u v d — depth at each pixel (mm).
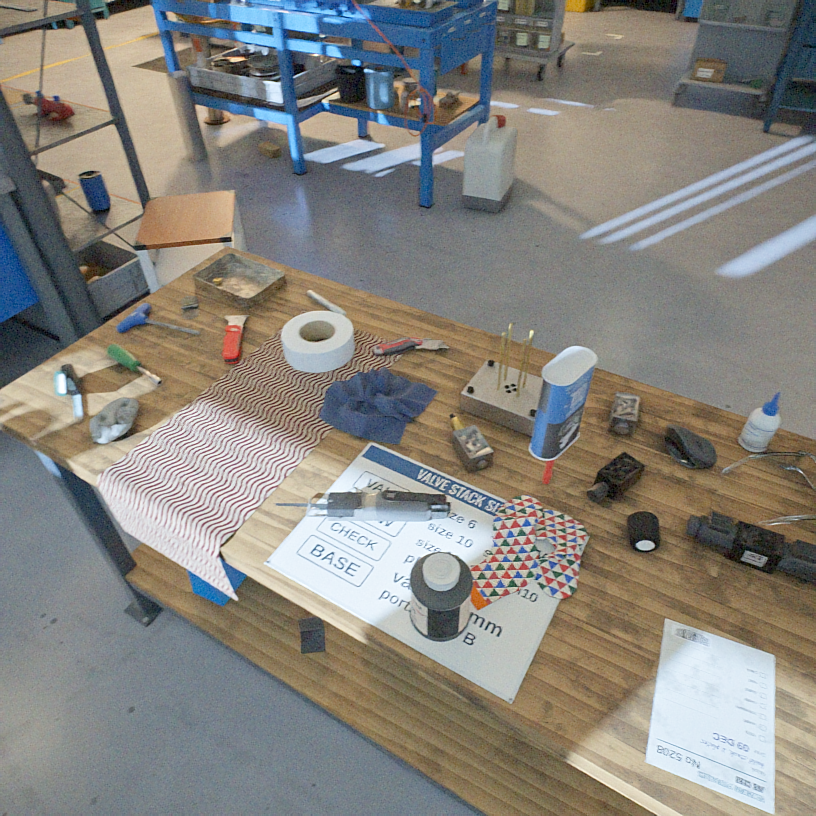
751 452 1168
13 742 1630
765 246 3374
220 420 1252
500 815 1307
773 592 961
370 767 1574
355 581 985
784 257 3290
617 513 1073
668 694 854
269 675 1562
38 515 2158
